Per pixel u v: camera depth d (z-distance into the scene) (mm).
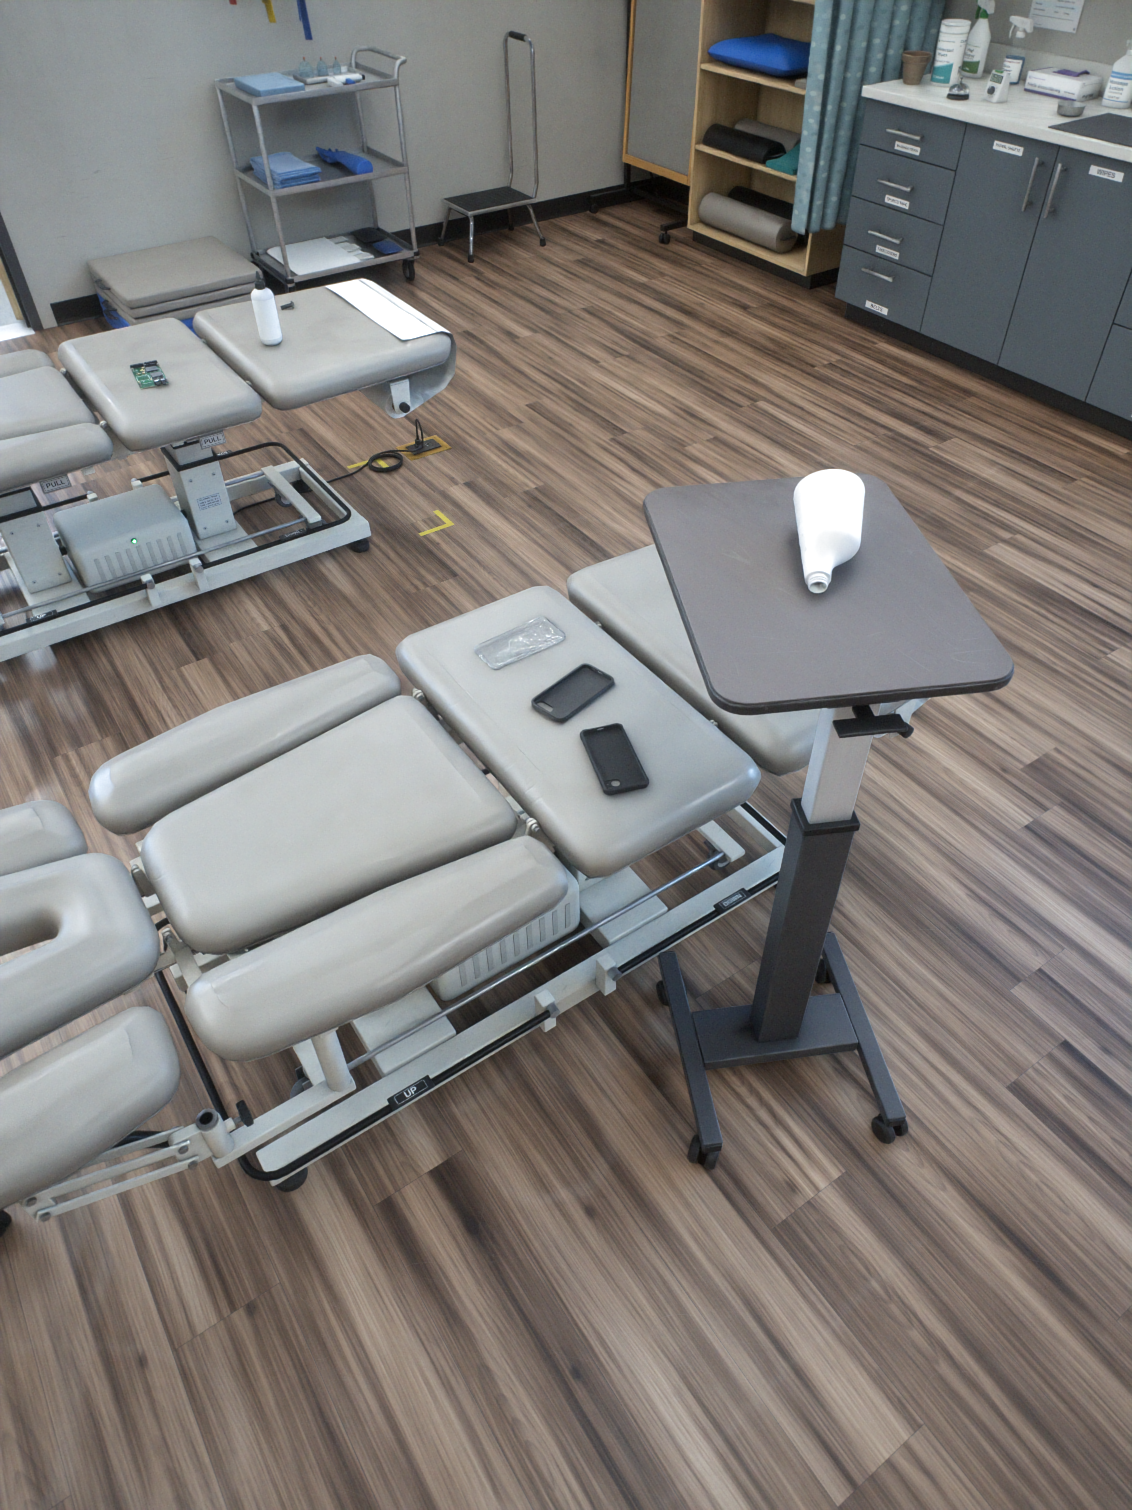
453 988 1923
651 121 5369
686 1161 1800
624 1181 1775
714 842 2167
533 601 2033
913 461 3642
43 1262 1683
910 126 3880
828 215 4376
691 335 4482
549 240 5424
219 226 4752
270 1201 1753
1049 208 3565
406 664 1926
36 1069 1310
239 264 4446
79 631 2845
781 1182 1772
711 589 1411
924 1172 1783
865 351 4345
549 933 2009
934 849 2321
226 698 2720
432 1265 1676
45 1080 1292
